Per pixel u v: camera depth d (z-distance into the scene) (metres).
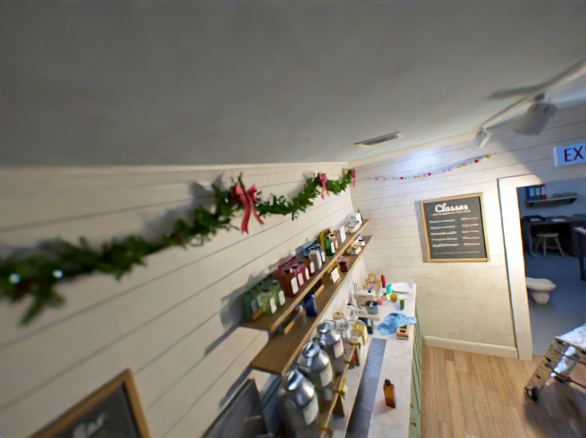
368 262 3.522
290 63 0.375
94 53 0.269
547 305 3.667
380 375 1.938
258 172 1.564
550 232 5.158
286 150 1.212
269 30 0.289
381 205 3.274
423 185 2.986
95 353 0.763
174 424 0.944
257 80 0.408
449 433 2.254
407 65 0.478
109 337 0.796
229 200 1.219
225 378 1.177
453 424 2.321
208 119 0.544
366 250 3.501
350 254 2.782
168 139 0.630
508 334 2.873
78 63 0.279
